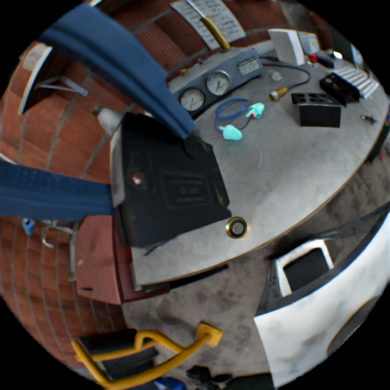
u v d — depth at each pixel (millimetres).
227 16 183
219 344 587
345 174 106
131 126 53
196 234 223
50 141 390
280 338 79
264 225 166
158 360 646
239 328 612
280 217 157
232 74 266
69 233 902
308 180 146
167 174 62
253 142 224
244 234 152
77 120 402
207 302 866
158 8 128
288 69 224
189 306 923
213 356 516
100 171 670
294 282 451
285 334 80
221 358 471
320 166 138
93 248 418
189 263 208
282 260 615
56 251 1071
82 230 602
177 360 324
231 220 172
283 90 200
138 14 133
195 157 83
